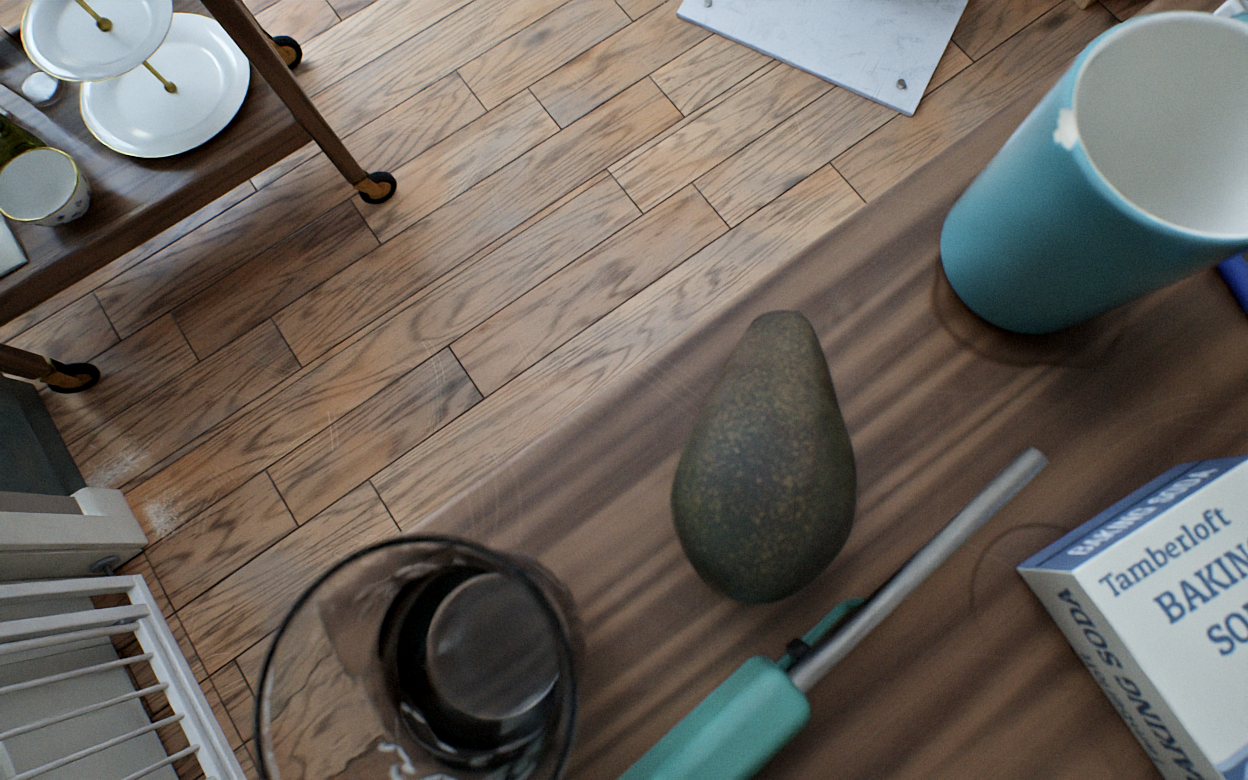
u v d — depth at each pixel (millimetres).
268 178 1295
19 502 966
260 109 1020
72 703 960
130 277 1251
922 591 256
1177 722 214
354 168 1141
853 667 250
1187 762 219
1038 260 228
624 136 1302
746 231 1249
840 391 275
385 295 1233
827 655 218
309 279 1243
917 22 1338
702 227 1253
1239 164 221
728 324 283
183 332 1223
